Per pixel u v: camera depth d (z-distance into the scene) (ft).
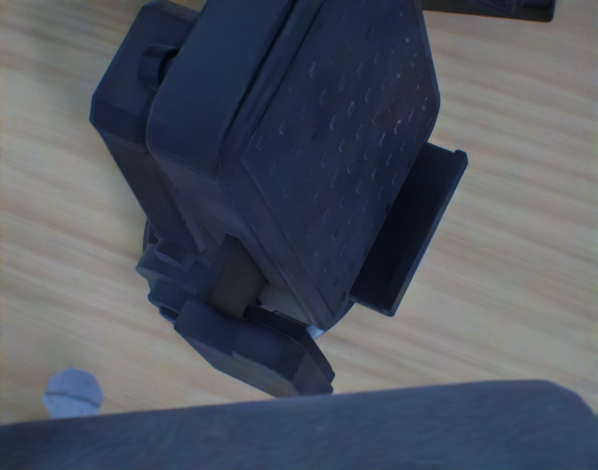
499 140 1.436
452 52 1.477
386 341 1.390
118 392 1.424
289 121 0.833
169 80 0.801
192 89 0.796
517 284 1.384
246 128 0.786
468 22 1.485
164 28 1.061
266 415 0.166
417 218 1.130
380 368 1.382
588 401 1.335
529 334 1.366
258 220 0.862
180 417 0.168
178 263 1.245
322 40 0.831
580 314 1.363
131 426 0.166
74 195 1.504
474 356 1.369
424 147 1.149
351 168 0.979
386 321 1.396
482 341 1.372
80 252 1.481
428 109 1.110
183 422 0.166
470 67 1.468
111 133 1.058
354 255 1.079
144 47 1.058
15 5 1.595
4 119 1.550
